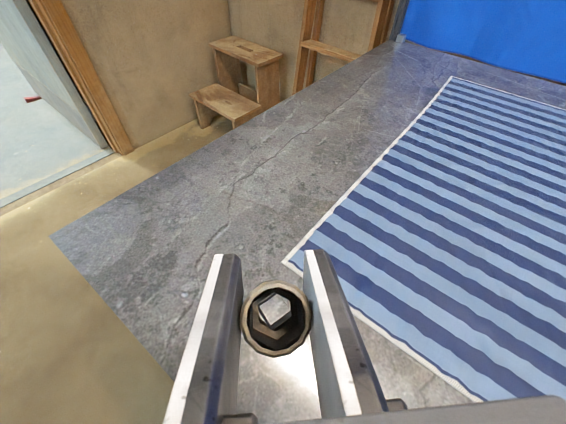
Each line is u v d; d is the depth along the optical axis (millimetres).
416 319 257
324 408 71
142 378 876
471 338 248
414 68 643
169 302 258
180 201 341
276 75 1573
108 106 1384
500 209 355
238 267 93
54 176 1447
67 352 915
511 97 566
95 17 1181
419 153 426
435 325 254
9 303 1010
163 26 1415
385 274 286
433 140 451
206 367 57
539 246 319
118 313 249
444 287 280
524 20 600
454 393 220
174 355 229
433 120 492
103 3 1180
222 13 1638
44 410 813
